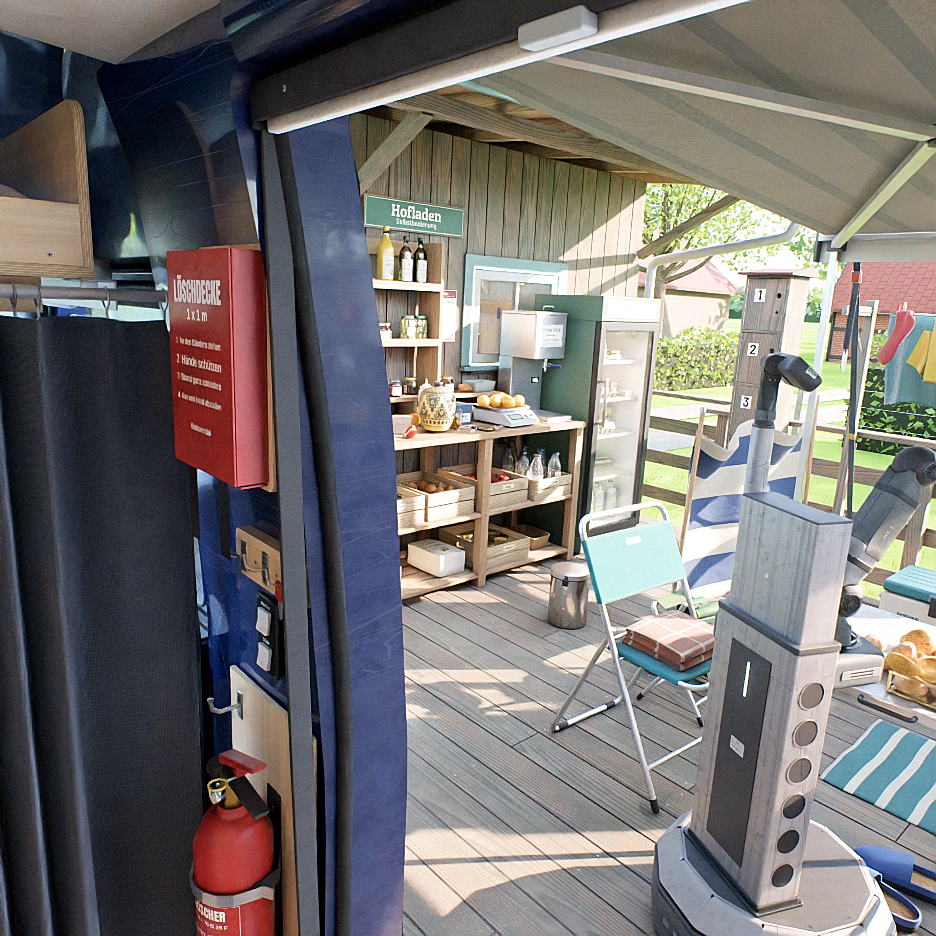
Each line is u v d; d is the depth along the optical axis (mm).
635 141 1903
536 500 4380
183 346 871
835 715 3005
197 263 813
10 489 949
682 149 1925
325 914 1008
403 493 3948
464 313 4466
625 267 5437
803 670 1545
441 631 3604
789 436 3596
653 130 1795
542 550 4612
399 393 4095
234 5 671
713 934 1681
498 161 4430
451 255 4334
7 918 959
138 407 999
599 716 2919
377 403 898
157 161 944
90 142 1399
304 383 826
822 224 2665
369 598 950
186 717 1105
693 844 1879
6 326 889
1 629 913
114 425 965
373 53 566
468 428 4082
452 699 2995
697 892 1751
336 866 1005
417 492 3914
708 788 1830
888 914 1740
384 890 1078
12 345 885
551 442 4809
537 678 3200
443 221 4224
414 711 2895
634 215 5386
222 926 1007
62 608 916
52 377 932
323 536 882
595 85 1544
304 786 927
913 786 2561
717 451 3207
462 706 2946
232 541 1090
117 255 1501
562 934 1900
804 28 1194
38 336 841
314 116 662
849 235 2531
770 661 1606
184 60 789
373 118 3816
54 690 964
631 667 3330
